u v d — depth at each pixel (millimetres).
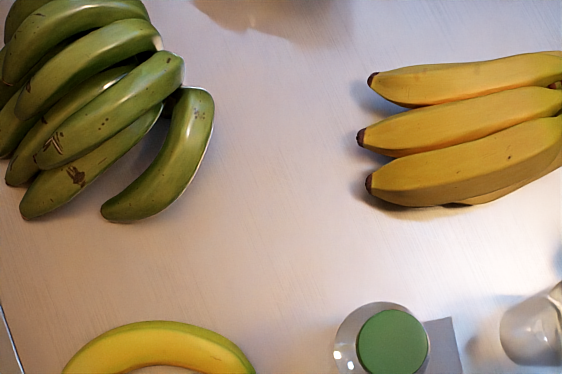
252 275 709
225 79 748
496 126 659
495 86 676
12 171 704
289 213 721
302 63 752
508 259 712
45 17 648
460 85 676
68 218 720
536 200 724
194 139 671
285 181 728
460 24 761
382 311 514
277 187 726
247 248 715
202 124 675
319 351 695
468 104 662
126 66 689
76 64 639
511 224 719
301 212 721
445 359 692
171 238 716
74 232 718
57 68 640
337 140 736
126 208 692
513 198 724
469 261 712
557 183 727
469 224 719
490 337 697
